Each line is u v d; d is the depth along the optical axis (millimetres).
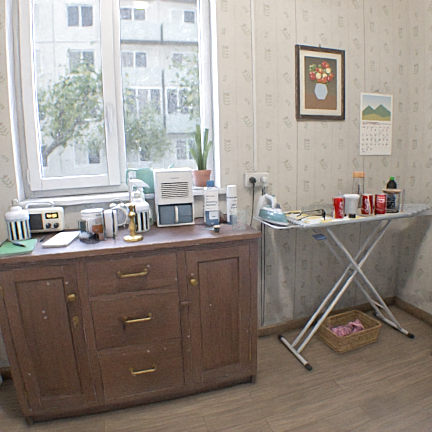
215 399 1599
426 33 1993
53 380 1371
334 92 2028
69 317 1350
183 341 1524
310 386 1661
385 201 1789
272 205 1756
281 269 2139
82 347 1386
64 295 1335
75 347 1377
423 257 2218
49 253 1270
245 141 1919
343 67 2008
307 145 2043
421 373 1673
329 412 1468
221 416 1483
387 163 2259
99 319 1389
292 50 1909
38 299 1299
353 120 2115
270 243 2082
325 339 2031
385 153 2226
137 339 1456
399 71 2166
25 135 1655
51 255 1271
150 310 1451
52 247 1353
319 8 1914
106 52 1704
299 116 1974
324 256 2225
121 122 1812
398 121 2230
